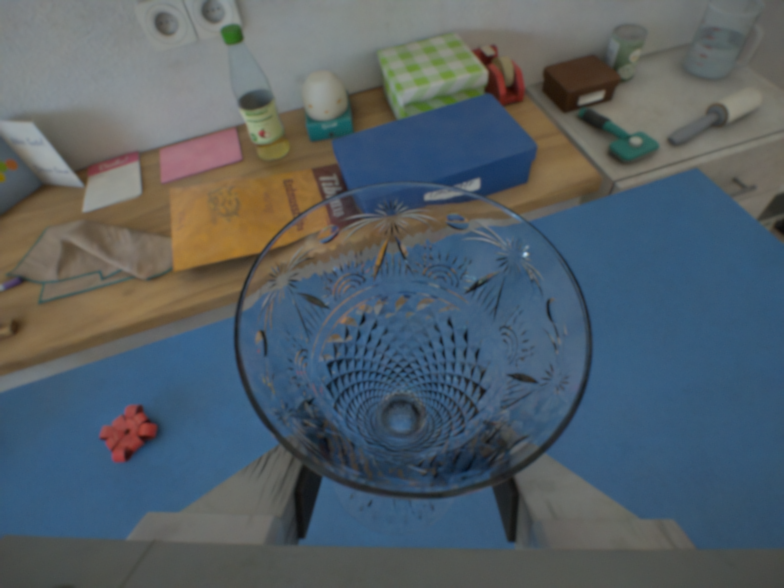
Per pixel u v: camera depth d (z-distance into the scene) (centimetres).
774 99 100.2
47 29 73.7
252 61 88.0
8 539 7.4
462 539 47.1
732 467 48.3
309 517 11.4
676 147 94.1
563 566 6.9
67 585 6.3
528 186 77.5
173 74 85.3
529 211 77.9
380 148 74.8
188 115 92.2
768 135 94.3
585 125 100.9
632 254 65.7
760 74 133.5
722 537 44.8
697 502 46.8
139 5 74.3
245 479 10.9
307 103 85.2
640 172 90.9
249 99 83.4
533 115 88.5
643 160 92.8
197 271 73.8
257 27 83.6
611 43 103.9
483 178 73.4
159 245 76.6
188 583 6.6
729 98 93.9
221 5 78.9
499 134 74.0
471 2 91.9
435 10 91.0
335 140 77.2
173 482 53.3
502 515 11.4
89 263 77.0
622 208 70.9
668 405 52.8
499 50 102.2
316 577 6.7
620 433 51.6
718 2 101.9
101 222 83.0
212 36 81.4
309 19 85.2
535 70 109.2
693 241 65.9
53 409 60.4
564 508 9.7
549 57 107.5
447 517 48.4
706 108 100.5
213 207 72.5
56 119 84.8
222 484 10.7
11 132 80.8
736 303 59.5
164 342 64.8
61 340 68.5
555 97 105.0
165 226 80.6
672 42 114.8
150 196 85.8
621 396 54.0
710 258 64.0
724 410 51.8
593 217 70.4
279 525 9.1
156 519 9.1
